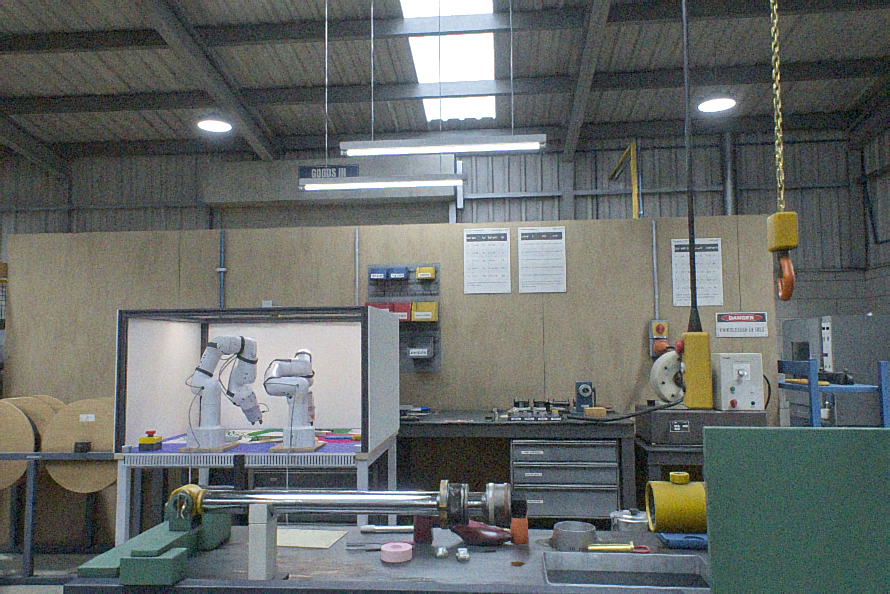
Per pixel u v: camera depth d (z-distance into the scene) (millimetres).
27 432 4128
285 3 5940
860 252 7652
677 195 8001
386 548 1571
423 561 1556
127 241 4726
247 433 3475
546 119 7887
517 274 4463
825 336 6604
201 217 8521
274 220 8368
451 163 7851
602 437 3631
